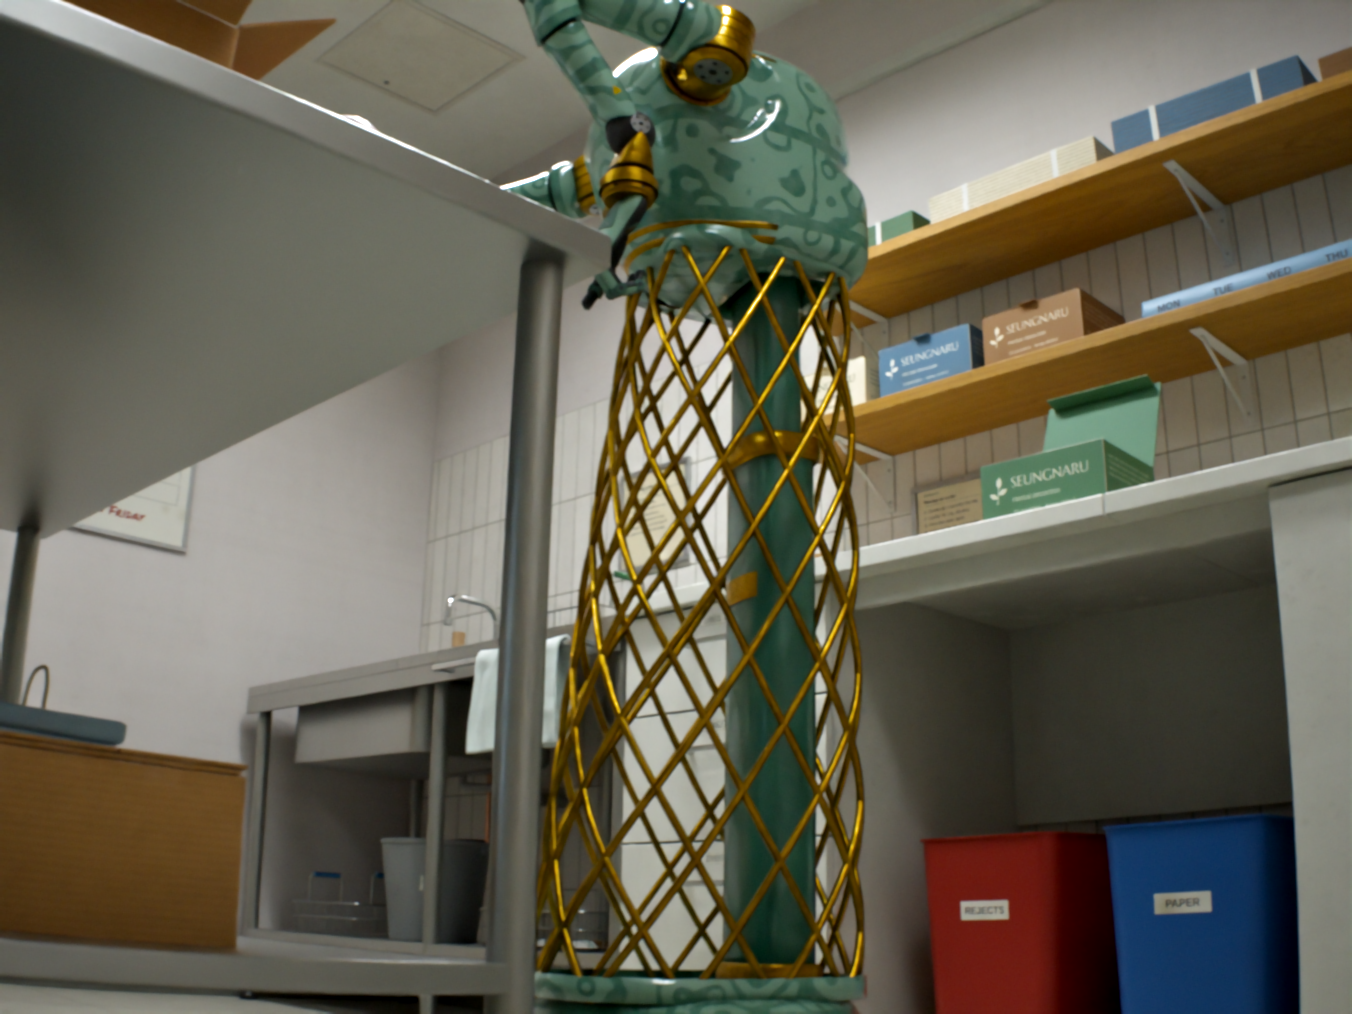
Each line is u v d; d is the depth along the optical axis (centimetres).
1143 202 269.4
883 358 295.2
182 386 154.4
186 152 105.9
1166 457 267.4
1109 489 213.6
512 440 119.7
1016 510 223.3
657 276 169.6
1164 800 248.1
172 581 379.7
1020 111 312.3
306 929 385.7
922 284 309.1
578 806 148.3
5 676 206.0
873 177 341.2
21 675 208.1
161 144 104.6
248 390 155.5
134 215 115.7
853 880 150.5
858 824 154.1
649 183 151.9
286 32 123.9
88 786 99.0
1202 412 263.7
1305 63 261.0
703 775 252.0
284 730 395.2
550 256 123.5
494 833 109.6
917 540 227.2
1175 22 286.0
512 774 110.5
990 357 275.8
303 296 131.7
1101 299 286.2
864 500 320.7
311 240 120.6
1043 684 272.7
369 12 377.0
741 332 178.4
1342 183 250.7
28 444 174.4
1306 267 229.6
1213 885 190.8
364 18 379.7
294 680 364.4
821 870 228.0
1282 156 249.0
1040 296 297.7
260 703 375.3
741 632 151.8
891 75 344.4
